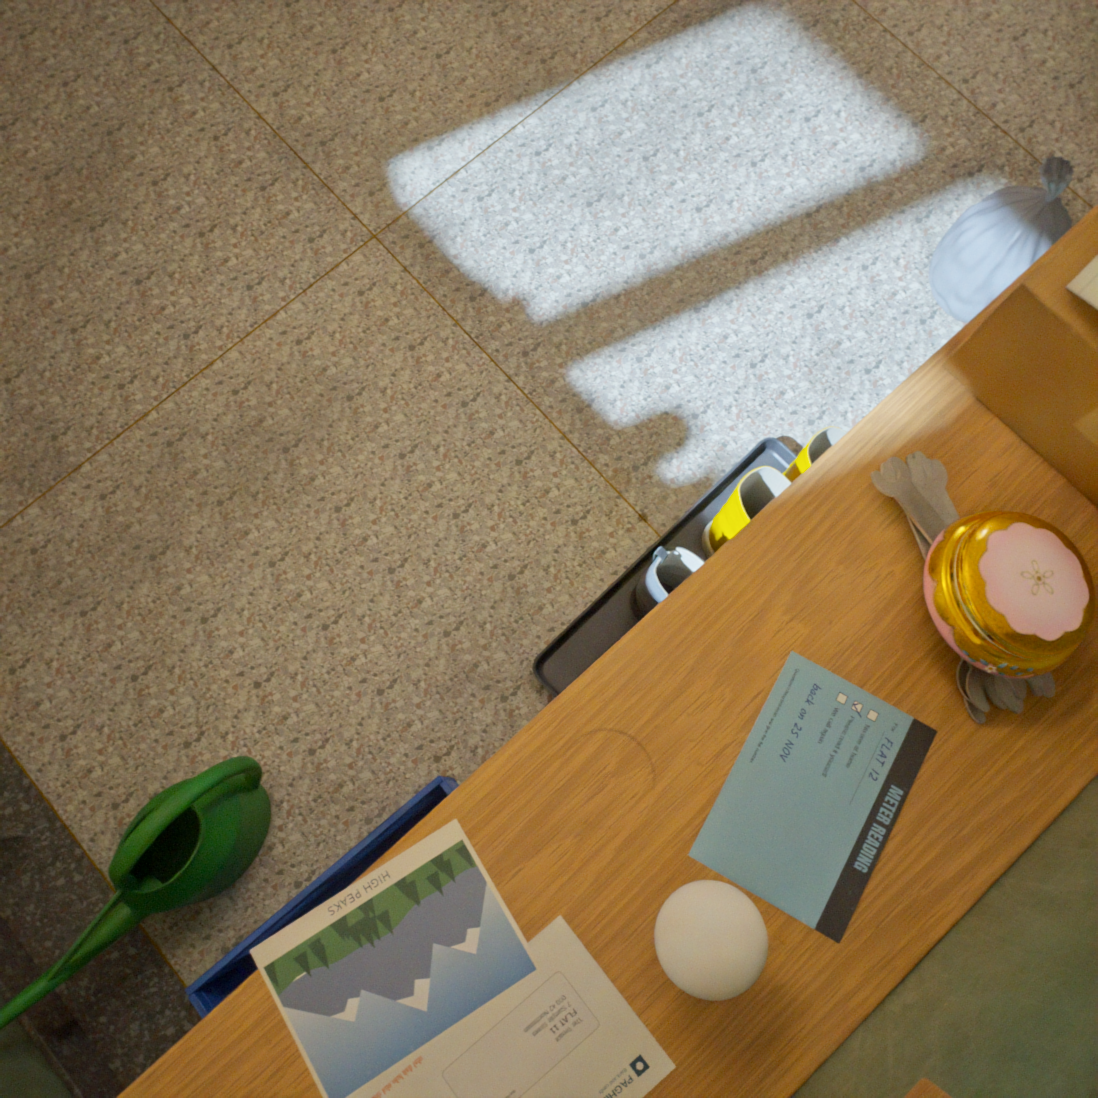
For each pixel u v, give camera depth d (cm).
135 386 156.9
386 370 157.5
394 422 155.4
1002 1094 40.3
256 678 145.8
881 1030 52.9
